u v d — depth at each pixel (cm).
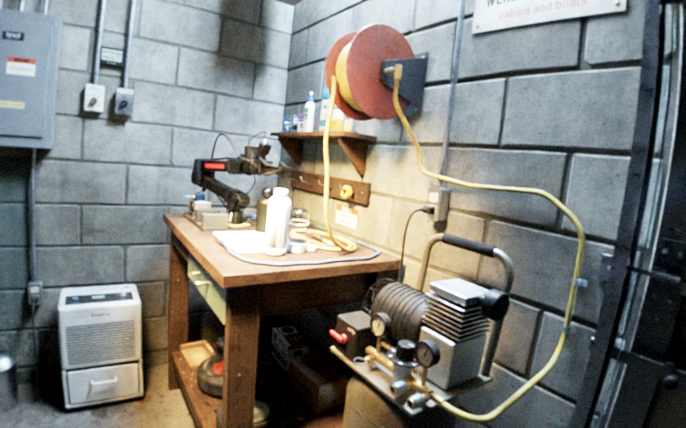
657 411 67.1
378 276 128.0
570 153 87.7
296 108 203.1
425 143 126.8
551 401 88.9
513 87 99.7
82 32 152.4
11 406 138.6
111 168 169.7
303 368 153.1
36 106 138.2
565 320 85.5
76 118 157.6
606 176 80.4
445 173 119.1
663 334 65.6
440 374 80.3
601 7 79.5
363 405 82.7
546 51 91.7
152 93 174.6
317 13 186.6
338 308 167.5
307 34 195.1
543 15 91.5
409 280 131.4
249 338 103.2
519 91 98.3
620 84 77.4
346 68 109.1
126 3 160.3
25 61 132.6
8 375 136.8
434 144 123.5
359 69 111.7
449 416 81.6
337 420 141.2
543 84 92.7
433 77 123.5
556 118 90.1
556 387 88.2
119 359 156.3
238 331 100.9
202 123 190.9
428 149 125.1
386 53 116.6
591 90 82.8
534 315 94.1
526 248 96.5
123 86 164.3
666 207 66.2
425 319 86.4
